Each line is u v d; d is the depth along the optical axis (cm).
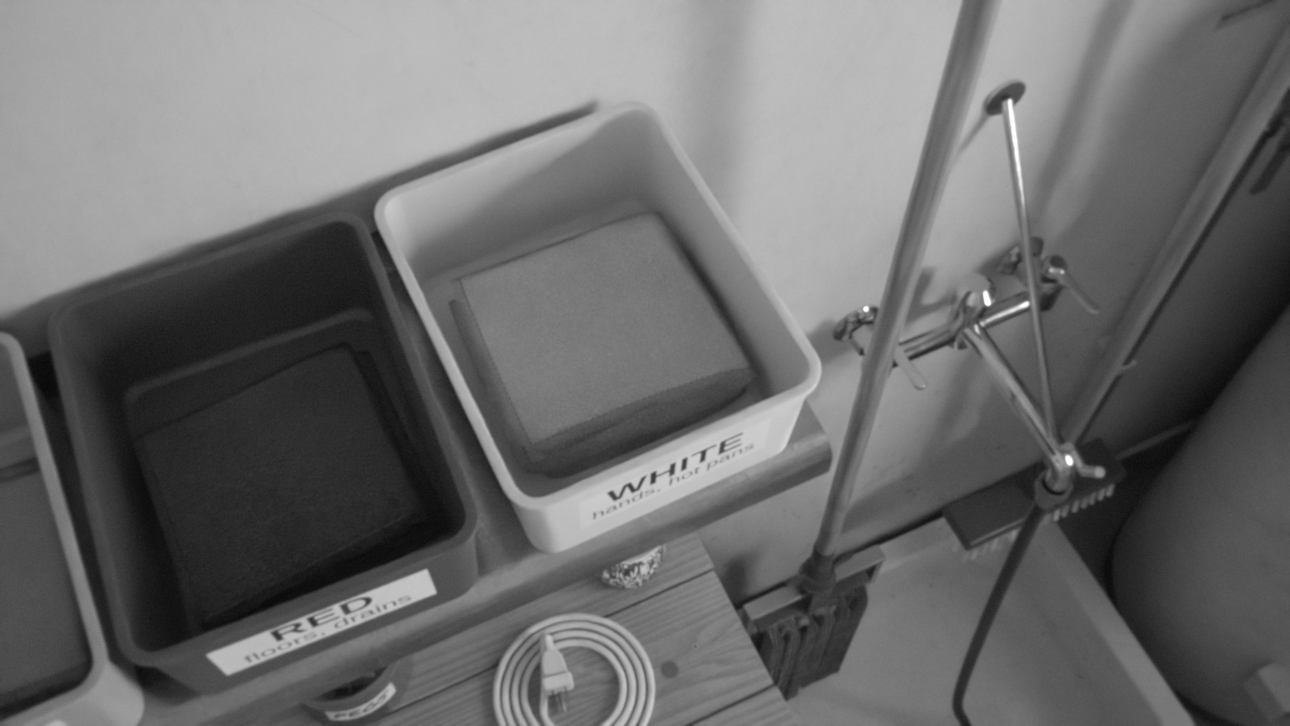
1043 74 113.8
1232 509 170.8
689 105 95.8
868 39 98.8
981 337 134.3
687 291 88.2
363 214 90.0
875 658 208.5
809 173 110.3
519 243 95.8
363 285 90.8
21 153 73.3
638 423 83.4
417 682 127.7
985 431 184.1
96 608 75.0
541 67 85.9
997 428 185.4
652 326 86.7
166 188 80.2
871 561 166.5
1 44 67.2
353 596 74.6
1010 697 205.0
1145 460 230.7
